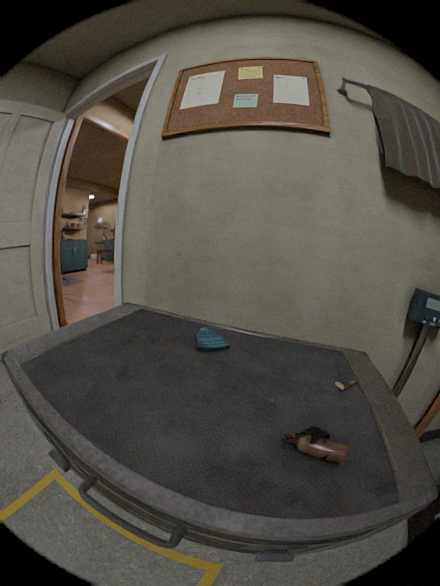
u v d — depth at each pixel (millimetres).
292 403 249
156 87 517
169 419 206
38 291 1095
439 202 302
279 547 84
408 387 484
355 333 539
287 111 417
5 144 385
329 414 221
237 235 600
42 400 166
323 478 124
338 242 500
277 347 422
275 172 509
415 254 404
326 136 414
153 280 746
